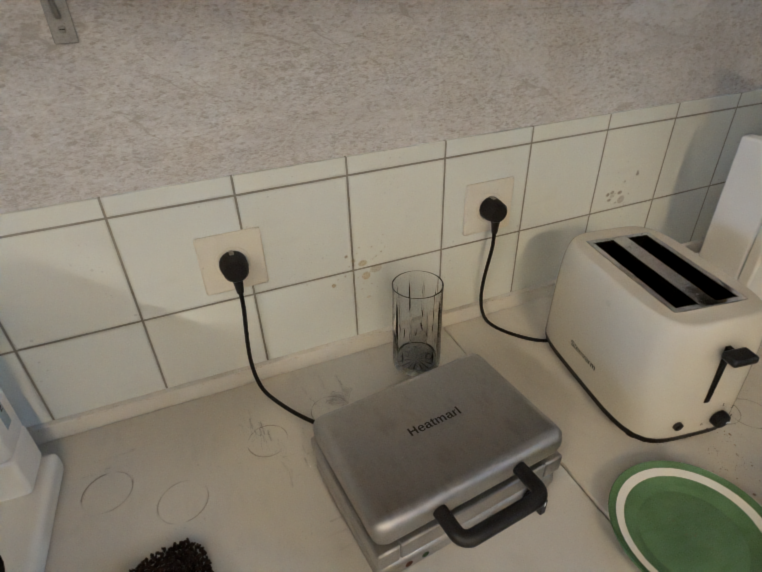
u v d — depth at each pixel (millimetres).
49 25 484
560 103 766
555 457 570
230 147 611
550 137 782
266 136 621
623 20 734
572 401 734
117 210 591
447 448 534
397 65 640
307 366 815
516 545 559
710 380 609
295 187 662
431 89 674
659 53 790
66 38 494
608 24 728
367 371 799
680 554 540
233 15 543
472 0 634
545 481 585
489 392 599
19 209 557
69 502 618
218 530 583
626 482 603
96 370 685
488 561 545
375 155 683
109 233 601
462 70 677
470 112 714
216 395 764
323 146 656
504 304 923
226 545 568
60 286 610
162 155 586
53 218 569
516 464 527
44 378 661
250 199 647
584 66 749
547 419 564
